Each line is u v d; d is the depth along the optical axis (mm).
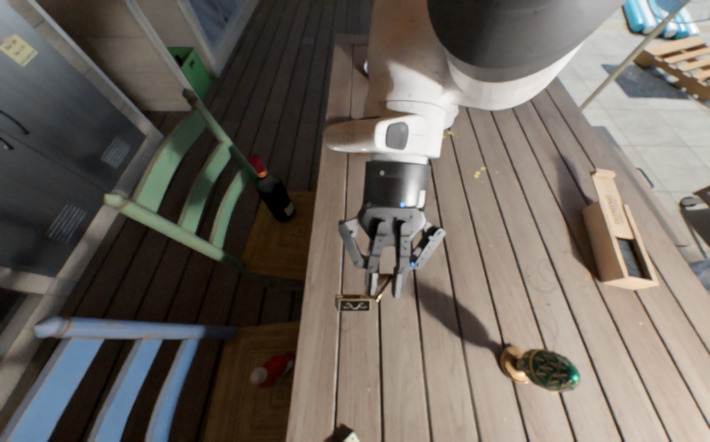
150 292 1196
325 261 521
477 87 176
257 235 877
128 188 1473
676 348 451
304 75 2151
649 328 467
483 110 788
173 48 1834
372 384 414
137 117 1526
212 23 2004
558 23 104
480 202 606
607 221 527
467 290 496
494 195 627
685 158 1731
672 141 1817
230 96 1980
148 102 1806
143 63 1550
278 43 2419
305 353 434
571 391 415
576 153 699
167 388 504
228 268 1265
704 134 1864
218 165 700
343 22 2669
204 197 659
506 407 402
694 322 474
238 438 600
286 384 657
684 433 390
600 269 518
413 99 204
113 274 1237
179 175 1564
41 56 1049
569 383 316
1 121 934
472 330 459
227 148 724
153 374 1030
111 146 1347
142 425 946
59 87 1113
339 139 196
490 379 421
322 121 1850
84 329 358
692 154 1753
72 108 1164
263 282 987
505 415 396
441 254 535
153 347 473
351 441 368
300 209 934
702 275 761
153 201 505
